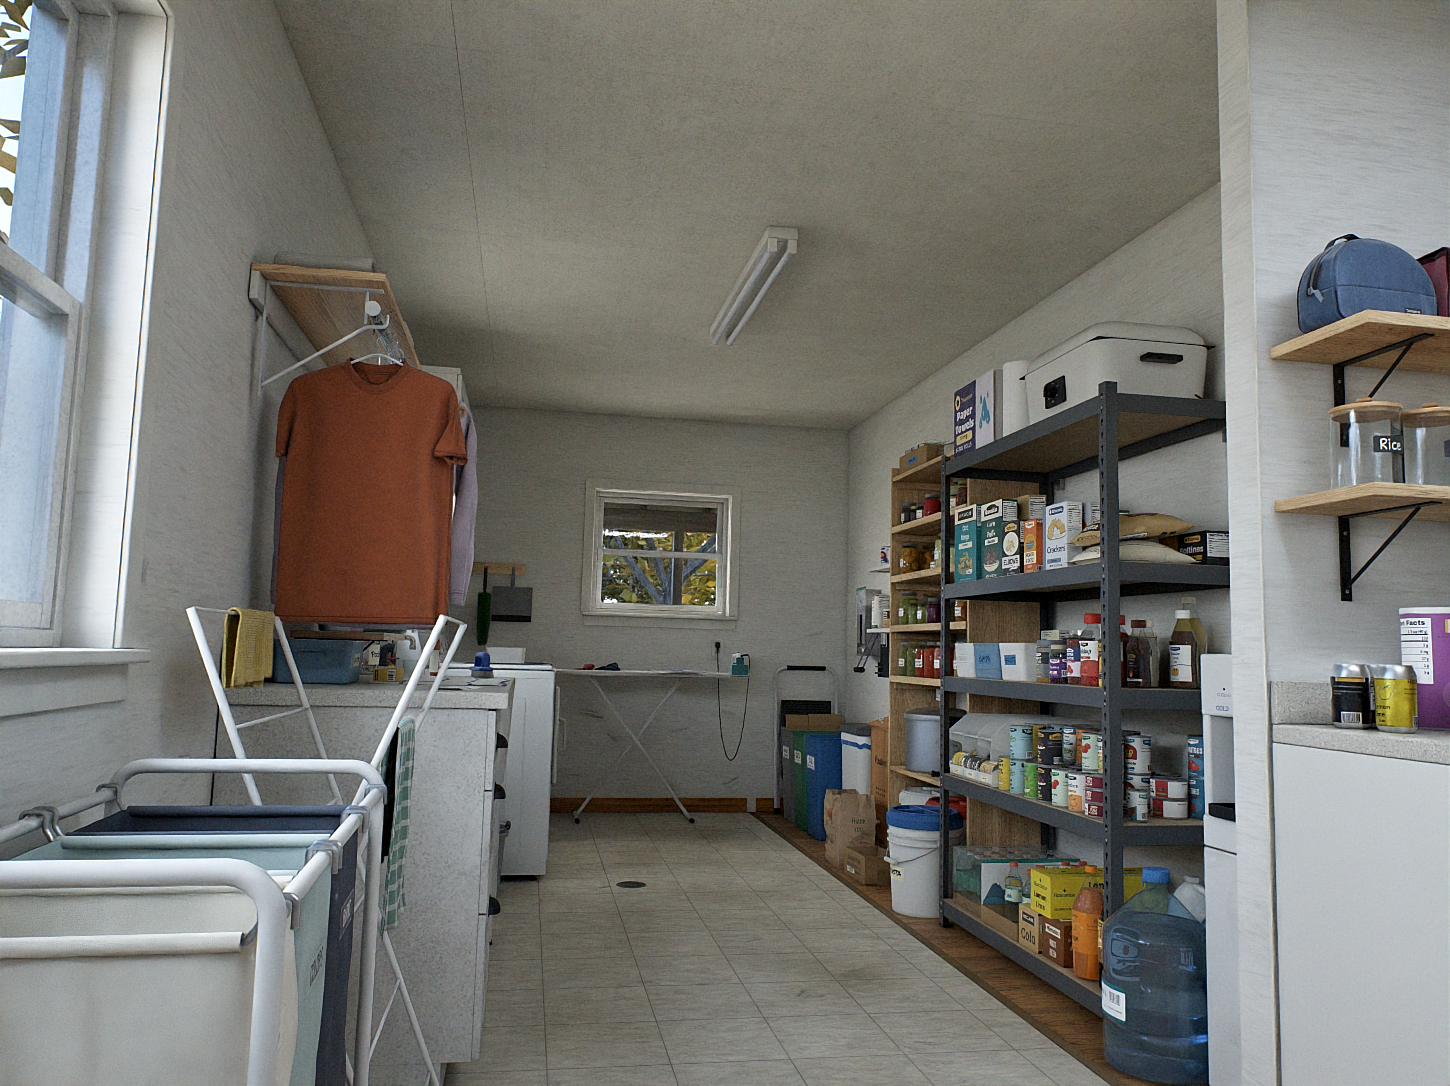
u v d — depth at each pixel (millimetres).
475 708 2396
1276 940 2051
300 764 1604
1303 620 2130
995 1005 3103
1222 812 2473
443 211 3687
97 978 866
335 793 2230
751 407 6512
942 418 5470
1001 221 3643
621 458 6800
